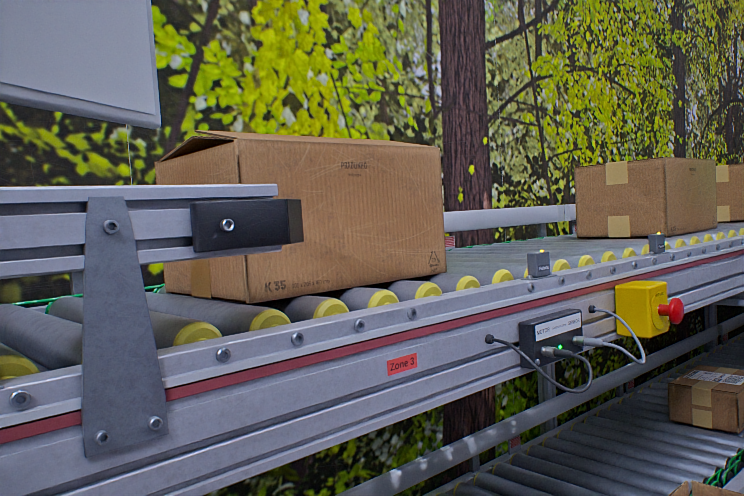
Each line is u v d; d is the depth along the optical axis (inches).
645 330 36.05
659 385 83.02
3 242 15.53
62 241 16.46
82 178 38.77
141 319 17.83
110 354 17.25
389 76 56.66
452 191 62.66
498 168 67.84
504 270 32.86
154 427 17.94
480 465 65.90
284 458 21.38
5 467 15.68
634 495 52.67
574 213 71.07
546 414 67.29
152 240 18.46
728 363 92.45
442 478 61.79
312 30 50.75
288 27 49.16
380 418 24.53
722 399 64.67
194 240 18.75
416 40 59.04
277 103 48.49
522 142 70.88
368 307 26.53
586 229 56.29
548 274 33.00
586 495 53.01
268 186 20.77
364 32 54.58
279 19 48.59
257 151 24.85
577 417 73.81
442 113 61.59
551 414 67.96
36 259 16.05
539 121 73.21
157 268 42.04
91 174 39.13
